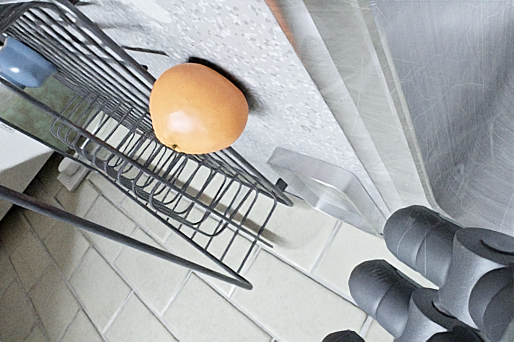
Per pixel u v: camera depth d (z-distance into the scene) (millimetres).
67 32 229
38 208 188
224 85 194
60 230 679
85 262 592
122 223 594
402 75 124
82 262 596
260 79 186
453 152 199
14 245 739
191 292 453
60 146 630
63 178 752
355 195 253
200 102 186
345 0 99
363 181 247
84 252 607
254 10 132
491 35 174
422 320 75
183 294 458
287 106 200
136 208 596
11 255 724
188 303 447
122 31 238
